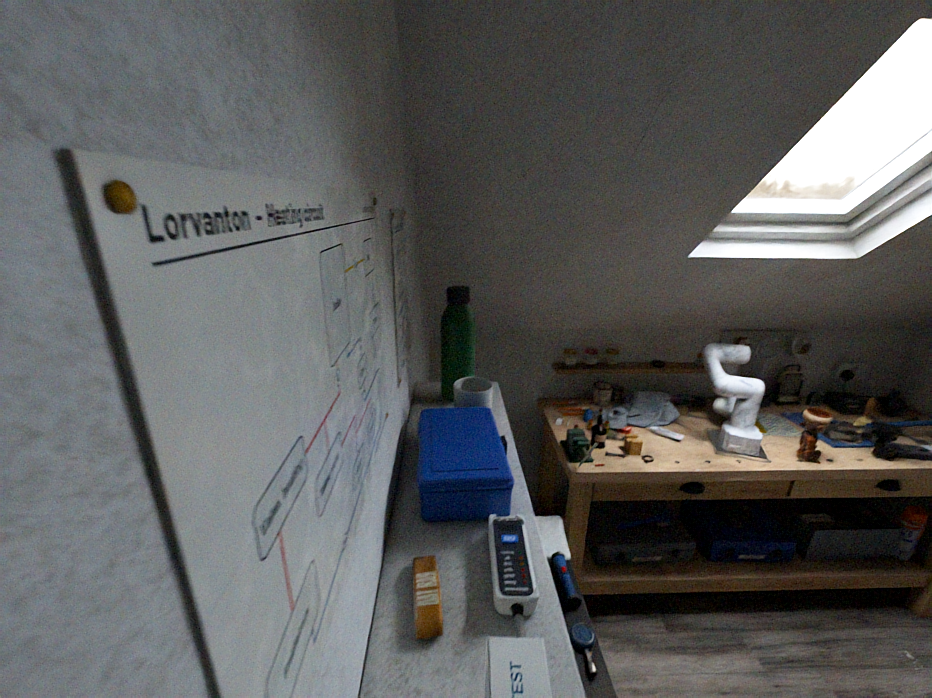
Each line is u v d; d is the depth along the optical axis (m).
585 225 1.250
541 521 1.416
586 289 1.626
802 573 1.836
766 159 1.017
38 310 0.089
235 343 0.166
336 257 0.318
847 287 1.639
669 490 1.636
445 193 1.113
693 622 1.877
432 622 0.458
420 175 1.051
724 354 1.732
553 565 1.253
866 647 1.779
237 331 0.168
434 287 1.595
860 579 1.849
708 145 0.974
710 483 1.632
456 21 0.717
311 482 0.259
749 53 0.775
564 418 1.906
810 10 0.708
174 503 0.129
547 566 0.550
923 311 1.861
